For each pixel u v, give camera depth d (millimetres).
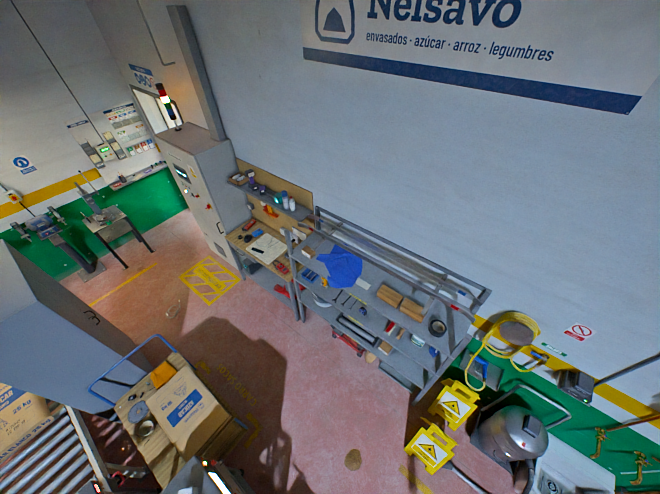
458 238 1748
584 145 1103
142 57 2942
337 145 1931
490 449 2304
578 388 1686
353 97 1630
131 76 3394
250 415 2736
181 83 2754
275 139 2331
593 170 1131
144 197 4432
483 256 1709
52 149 3329
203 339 3311
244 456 2508
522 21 1007
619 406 1727
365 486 2342
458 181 1525
